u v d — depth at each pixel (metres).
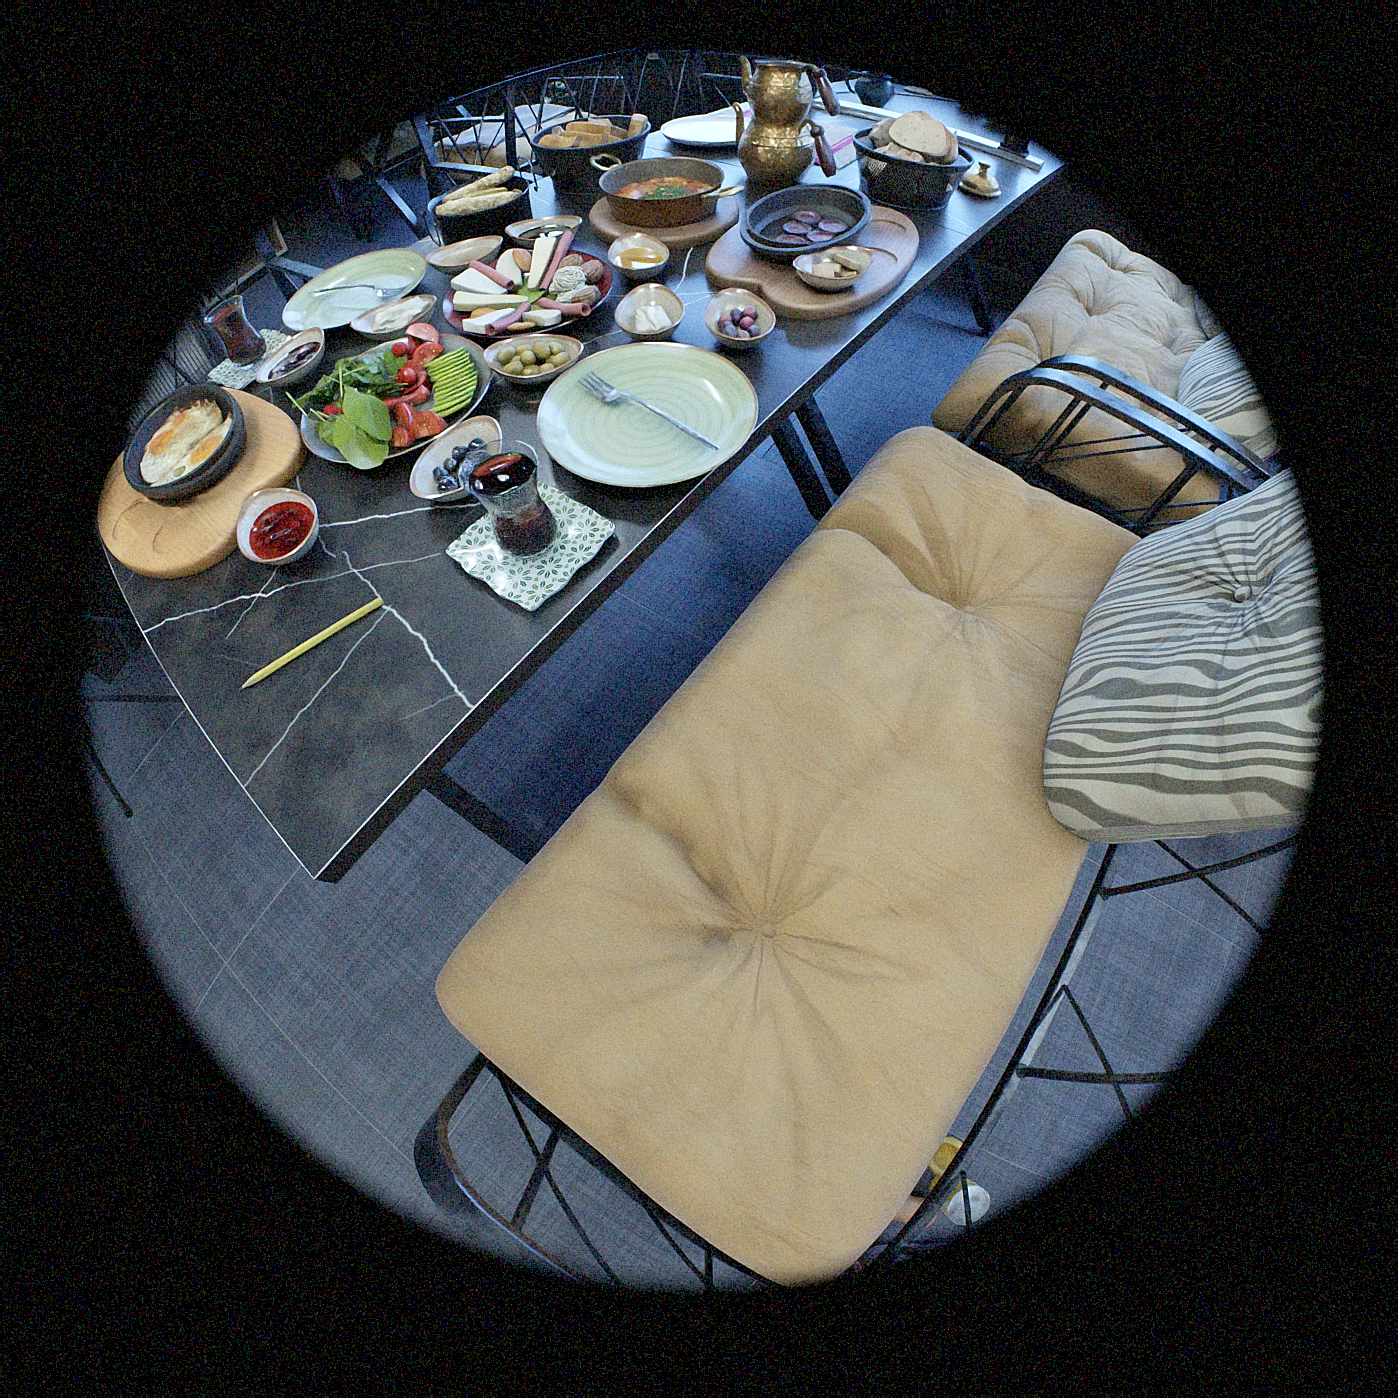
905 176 0.758
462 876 1.070
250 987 0.962
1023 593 0.780
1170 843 1.056
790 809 0.634
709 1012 0.554
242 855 1.084
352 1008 0.955
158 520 0.516
